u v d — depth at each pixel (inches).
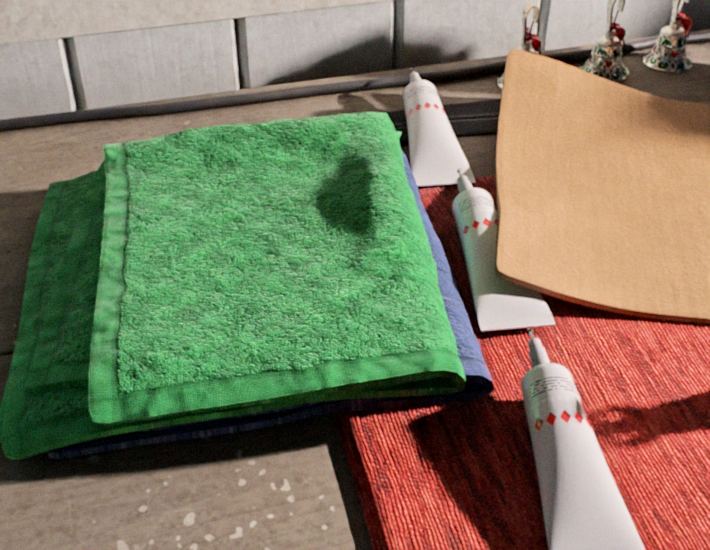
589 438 14.44
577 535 13.41
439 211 20.32
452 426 15.49
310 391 14.64
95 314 15.97
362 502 14.29
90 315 16.25
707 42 27.10
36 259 18.22
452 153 21.53
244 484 14.69
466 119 23.51
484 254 18.16
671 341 17.08
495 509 14.18
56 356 15.58
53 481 14.75
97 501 14.44
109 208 18.39
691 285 18.11
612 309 17.56
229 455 15.15
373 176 18.27
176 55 24.89
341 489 14.61
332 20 25.47
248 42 25.21
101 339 15.46
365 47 26.20
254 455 15.15
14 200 20.88
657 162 21.60
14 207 20.67
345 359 14.94
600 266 18.42
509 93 22.80
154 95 25.39
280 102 24.38
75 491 14.60
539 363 15.73
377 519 14.05
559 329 17.35
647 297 17.81
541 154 21.62
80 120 23.48
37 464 15.02
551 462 14.17
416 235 17.28
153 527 14.07
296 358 15.02
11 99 24.39
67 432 14.66
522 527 13.93
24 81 24.21
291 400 14.87
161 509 14.32
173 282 16.58
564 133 22.31
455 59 27.20
